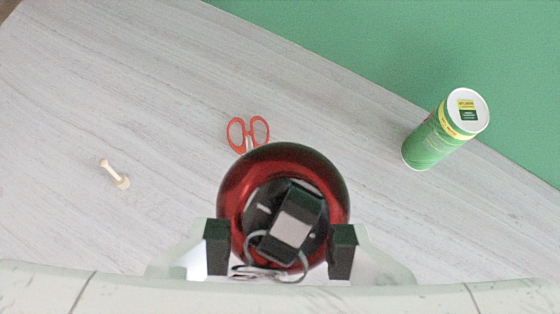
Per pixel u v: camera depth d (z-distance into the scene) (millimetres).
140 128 643
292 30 689
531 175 681
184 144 641
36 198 589
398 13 534
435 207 643
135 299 103
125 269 569
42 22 695
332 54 695
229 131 654
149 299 104
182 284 111
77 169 611
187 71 684
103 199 600
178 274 125
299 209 131
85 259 568
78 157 617
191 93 671
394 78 667
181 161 631
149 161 626
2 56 665
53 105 642
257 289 112
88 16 706
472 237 632
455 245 625
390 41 593
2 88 644
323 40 672
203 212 608
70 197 595
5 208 577
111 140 632
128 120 645
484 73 543
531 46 451
